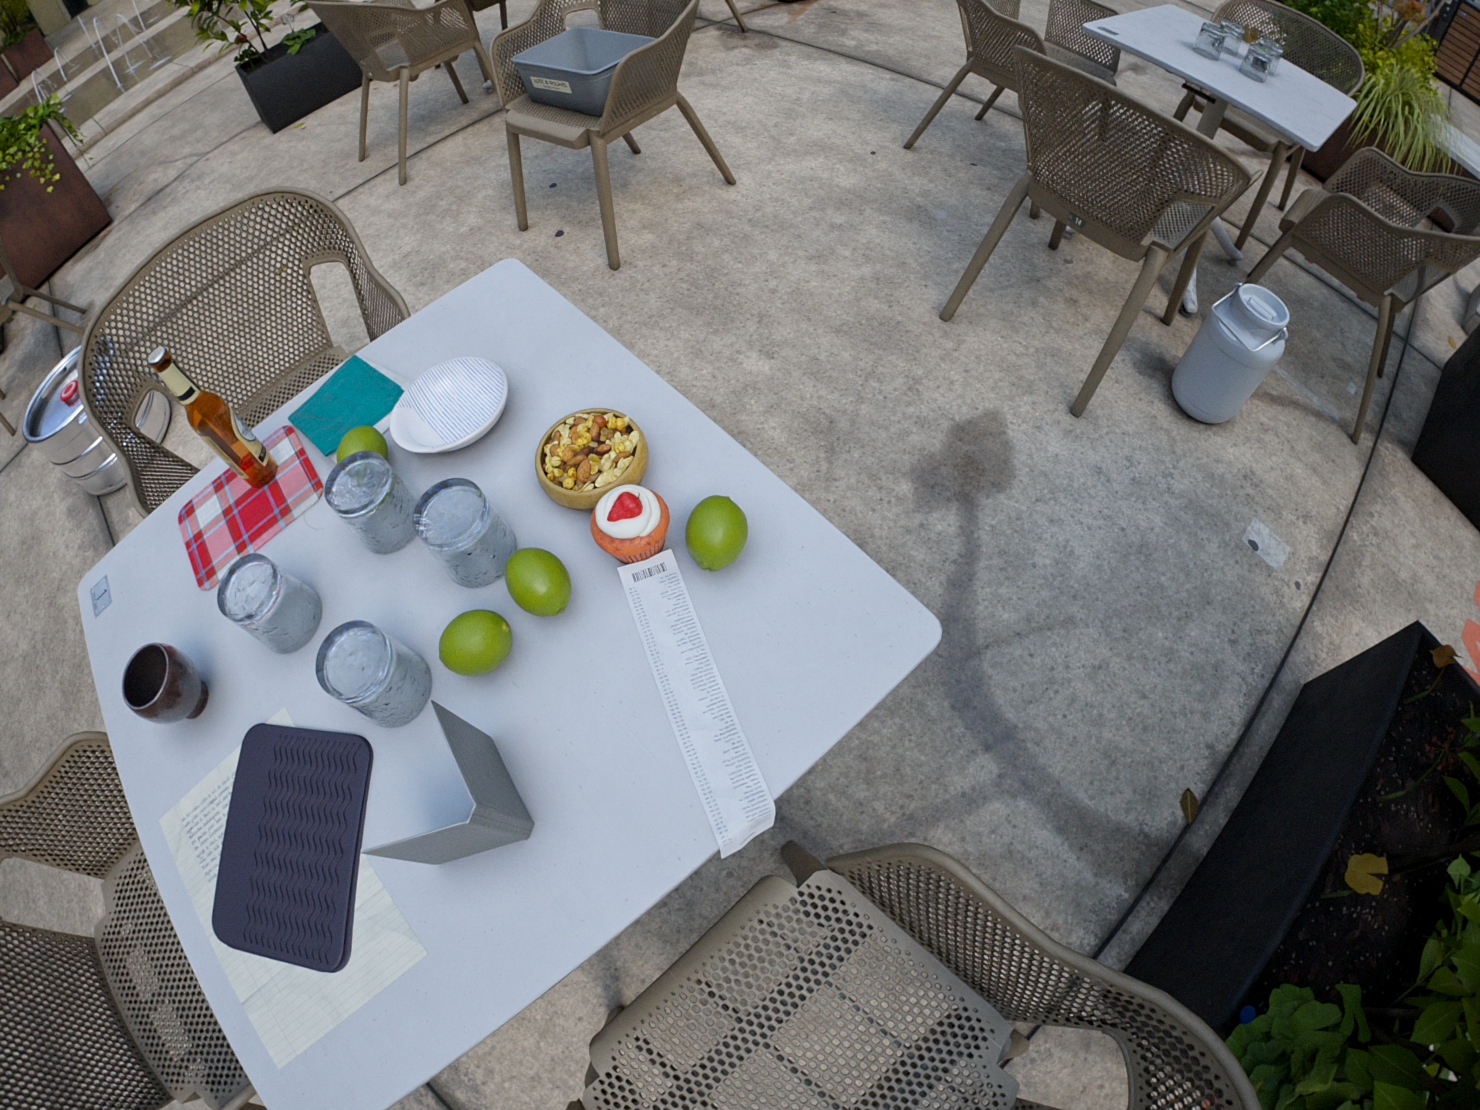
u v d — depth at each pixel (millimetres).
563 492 661
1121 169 1179
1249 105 1195
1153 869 1143
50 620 1491
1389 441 1610
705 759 574
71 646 1449
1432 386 1725
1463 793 646
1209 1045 422
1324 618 1361
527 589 595
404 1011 473
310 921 501
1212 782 1211
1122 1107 930
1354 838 819
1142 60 2874
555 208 2174
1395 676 910
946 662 1371
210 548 696
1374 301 1330
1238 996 707
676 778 568
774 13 3063
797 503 691
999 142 2323
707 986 746
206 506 726
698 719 591
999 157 2265
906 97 2508
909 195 2132
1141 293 1411
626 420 696
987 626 1403
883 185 2163
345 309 1999
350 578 671
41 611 1508
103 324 902
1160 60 1288
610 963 1120
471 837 477
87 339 876
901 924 743
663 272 1965
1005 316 1836
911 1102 649
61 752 661
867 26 2945
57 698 1372
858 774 1273
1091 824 1197
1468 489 1424
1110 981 507
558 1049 1043
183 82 3888
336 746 580
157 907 757
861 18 3009
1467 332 1869
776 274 1939
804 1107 986
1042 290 1891
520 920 513
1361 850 808
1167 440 1618
